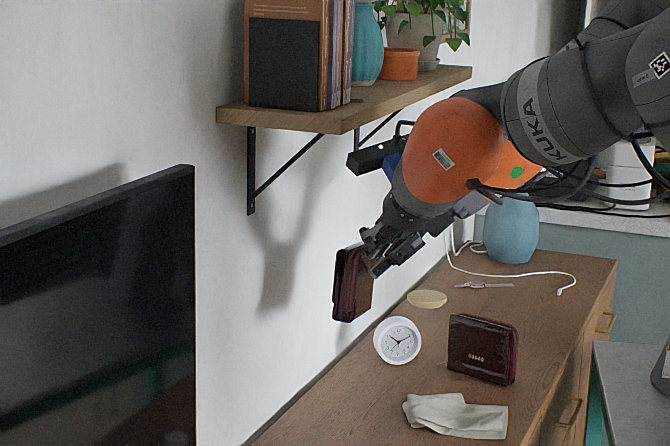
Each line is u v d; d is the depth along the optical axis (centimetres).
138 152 141.3
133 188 121.5
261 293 183.2
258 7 157.2
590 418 235.2
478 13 296.2
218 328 169.5
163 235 128.6
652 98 116.6
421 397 197.7
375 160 163.6
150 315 128.0
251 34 157.9
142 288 125.5
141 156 142.1
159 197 126.7
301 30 154.9
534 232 284.9
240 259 173.9
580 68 130.8
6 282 102.1
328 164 205.0
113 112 134.7
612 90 129.9
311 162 197.0
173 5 145.1
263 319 185.3
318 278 207.2
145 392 129.1
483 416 191.1
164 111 146.2
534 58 375.1
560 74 131.7
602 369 218.5
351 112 157.9
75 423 115.8
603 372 217.0
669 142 118.8
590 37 181.1
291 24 155.3
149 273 126.6
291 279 194.8
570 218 305.7
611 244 306.2
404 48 199.0
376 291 241.6
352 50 165.4
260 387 187.6
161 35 143.1
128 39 135.9
